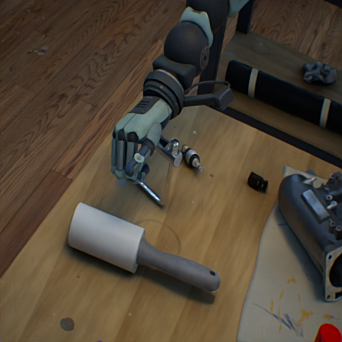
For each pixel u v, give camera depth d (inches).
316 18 154.84
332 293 38.51
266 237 41.70
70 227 36.82
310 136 99.79
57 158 101.08
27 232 89.11
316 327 37.19
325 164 48.63
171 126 48.19
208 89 101.90
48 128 105.81
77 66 120.10
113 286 36.60
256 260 40.09
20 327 33.41
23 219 90.66
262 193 44.81
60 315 34.47
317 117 100.83
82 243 36.89
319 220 39.01
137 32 133.00
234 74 102.75
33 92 111.92
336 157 98.53
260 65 111.99
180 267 36.50
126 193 42.19
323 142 99.36
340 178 44.79
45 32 126.47
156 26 136.26
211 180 44.74
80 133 106.47
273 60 114.15
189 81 38.86
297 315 37.58
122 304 35.83
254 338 35.80
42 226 38.73
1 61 116.74
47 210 92.81
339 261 39.79
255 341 35.66
